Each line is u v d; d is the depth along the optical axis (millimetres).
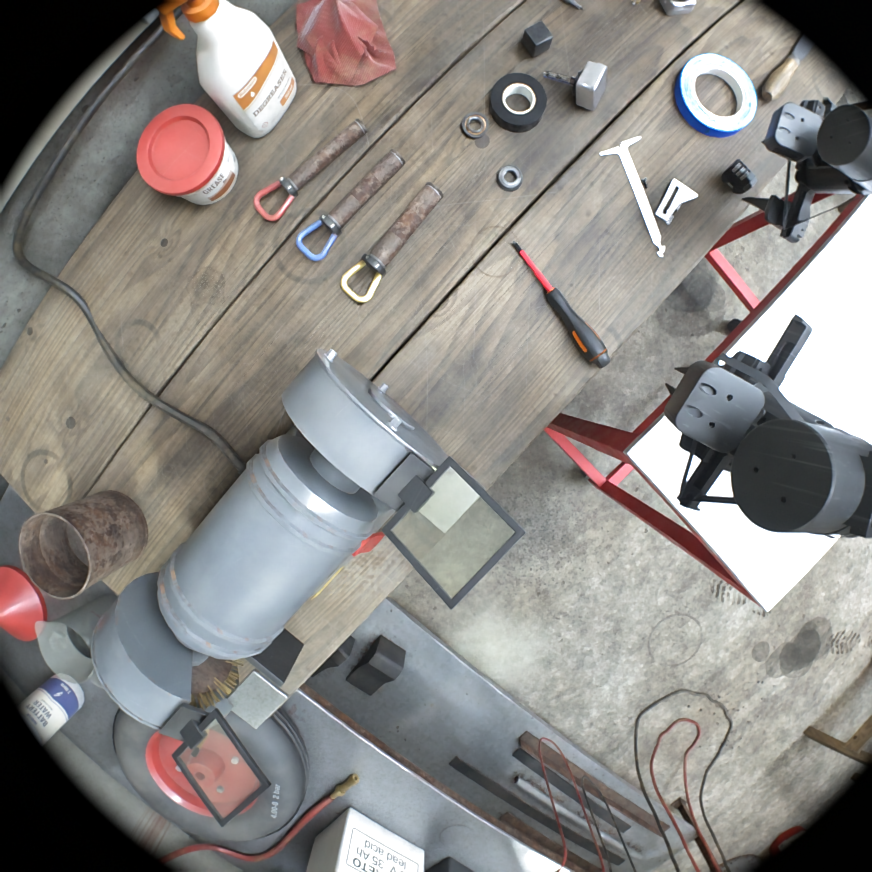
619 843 1512
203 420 598
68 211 509
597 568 1590
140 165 486
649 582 1604
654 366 1515
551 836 1522
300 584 420
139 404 592
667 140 576
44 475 597
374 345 595
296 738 760
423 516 476
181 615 400
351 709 1428
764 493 238
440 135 566
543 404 611
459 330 596
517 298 594
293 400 387
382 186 572
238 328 586
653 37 558
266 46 443
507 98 563
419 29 548
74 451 595
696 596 1619
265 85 482
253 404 598
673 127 574
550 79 562
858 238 574
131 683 383
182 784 758
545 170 576
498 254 586
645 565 1596
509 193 578
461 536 1559
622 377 1516
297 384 397
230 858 844
